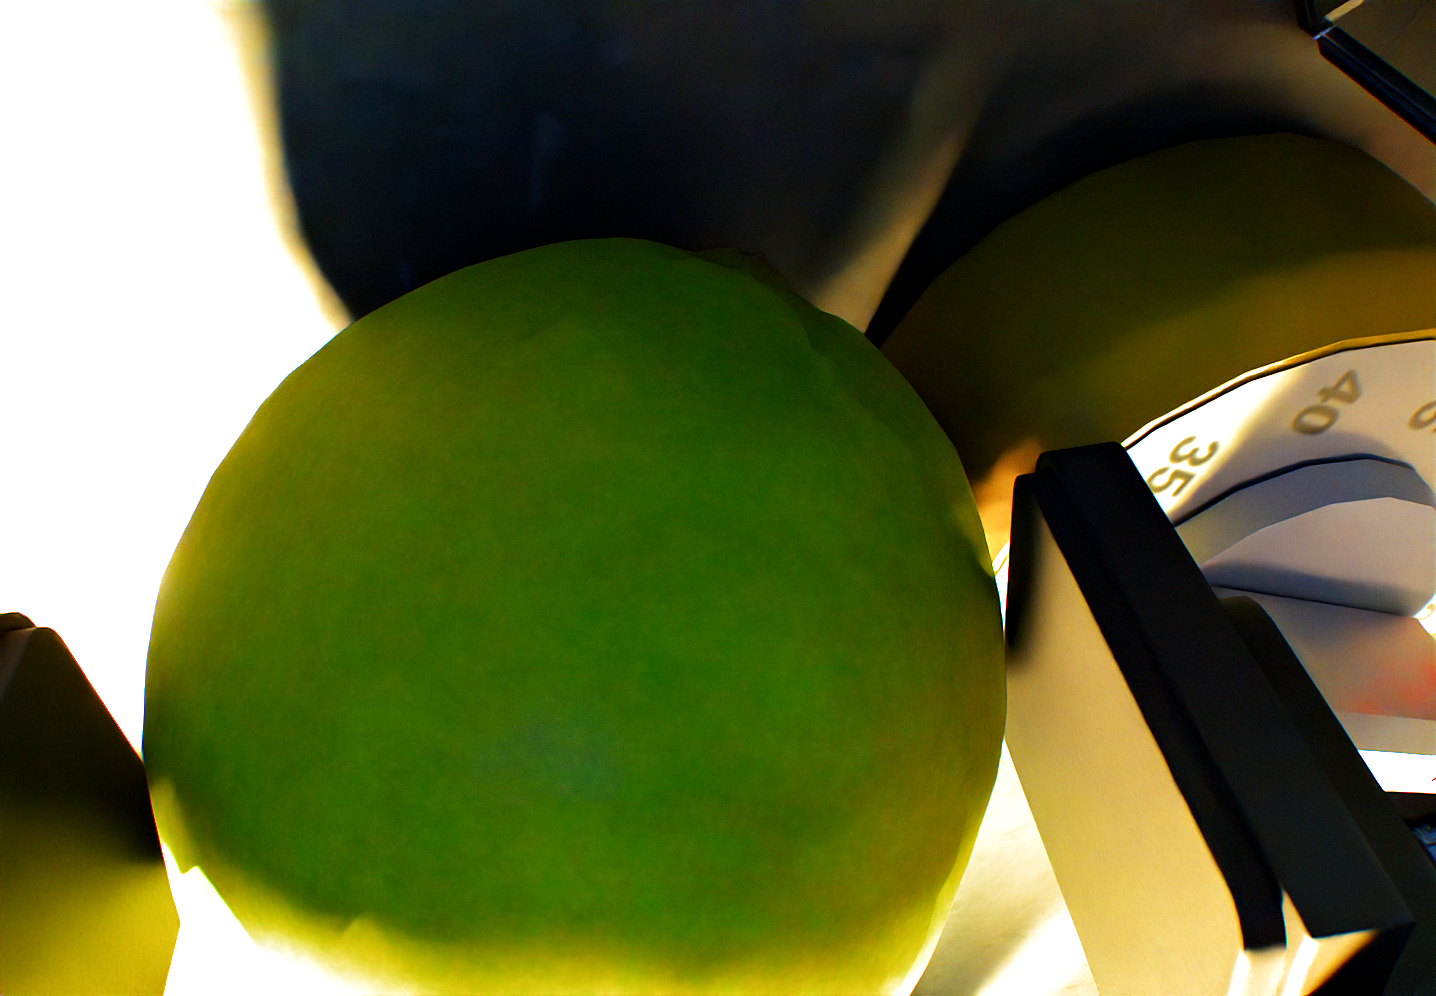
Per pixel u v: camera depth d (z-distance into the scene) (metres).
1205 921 0.064
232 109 0.096
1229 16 0.112
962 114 0.113
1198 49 0.114
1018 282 0.114
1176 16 0.111
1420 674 0.116
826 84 0.107
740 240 0.117
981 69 0.110
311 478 0.080
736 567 0.073
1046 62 0.111
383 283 0.111
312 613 0.075
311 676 0.074
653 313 0.081
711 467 0.074
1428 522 0.115
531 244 0.111
